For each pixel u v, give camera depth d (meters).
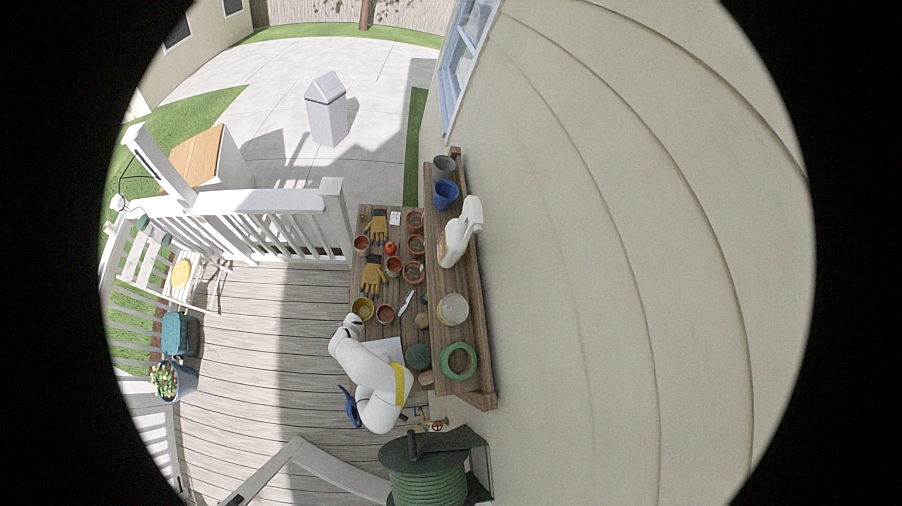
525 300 0.452
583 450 0.240
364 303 0.877
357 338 0.593
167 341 0.634
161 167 0.350
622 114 0.213
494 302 0.585
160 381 0.478
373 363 0.385
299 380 1.226
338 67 2.975
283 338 1.299
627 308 0.225
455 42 1.290
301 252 1.397
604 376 0.240
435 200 0.698
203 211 0.646
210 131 0.901
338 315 1.540
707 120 0.104
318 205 0.912
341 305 1.580
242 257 1.215
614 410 0.210
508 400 0.477
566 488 0.240
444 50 1.372
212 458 0.590
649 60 0.146
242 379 1.023
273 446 0.913
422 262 1.069
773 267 0.058
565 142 0.332
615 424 0.202
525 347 0.436
